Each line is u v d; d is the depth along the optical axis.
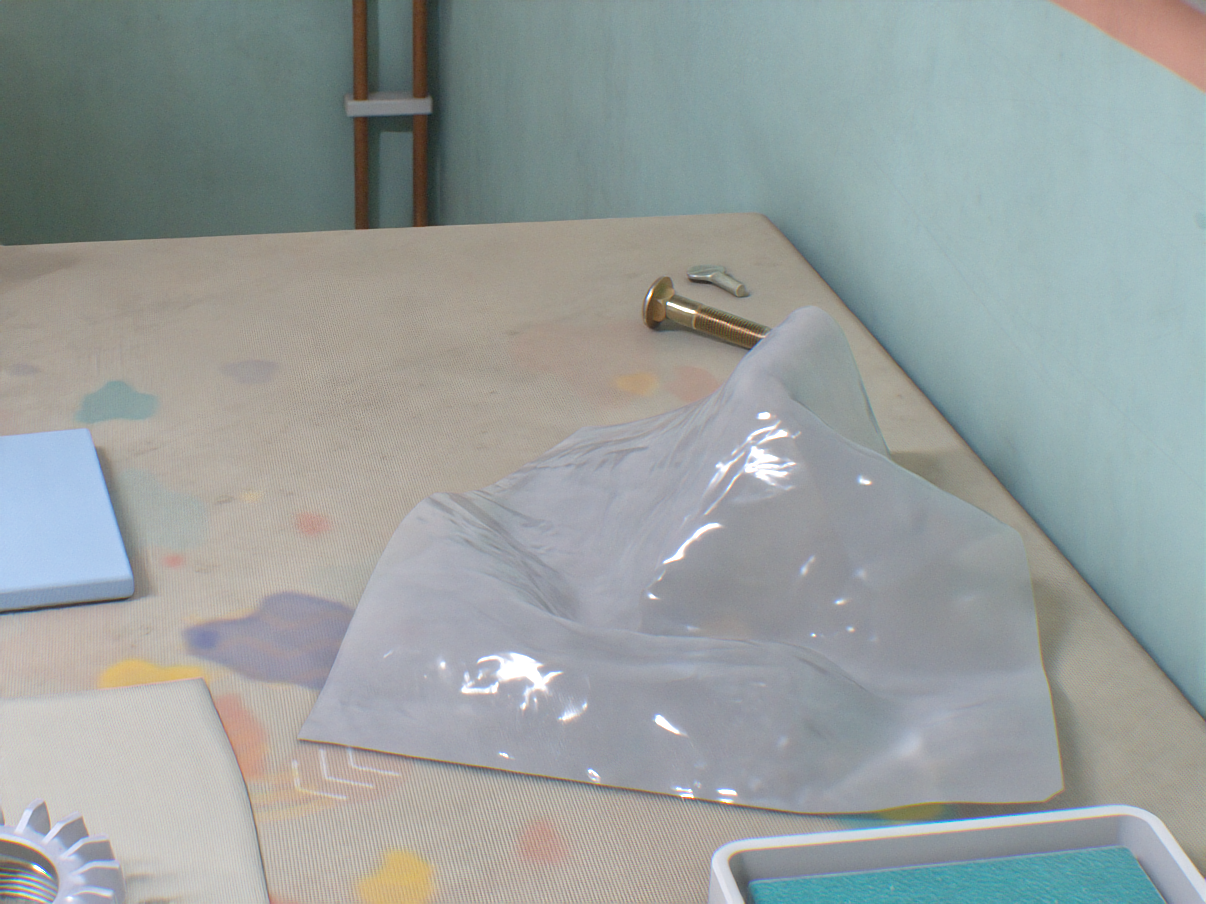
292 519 0.760
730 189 1.164
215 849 0.574
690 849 0.571
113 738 0.626
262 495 0.779
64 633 0.686
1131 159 0.683
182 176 2.245
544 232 1.043
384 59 2.227
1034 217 0.763
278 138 2.243
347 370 0.886
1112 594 0.708
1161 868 0.534
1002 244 0.794
